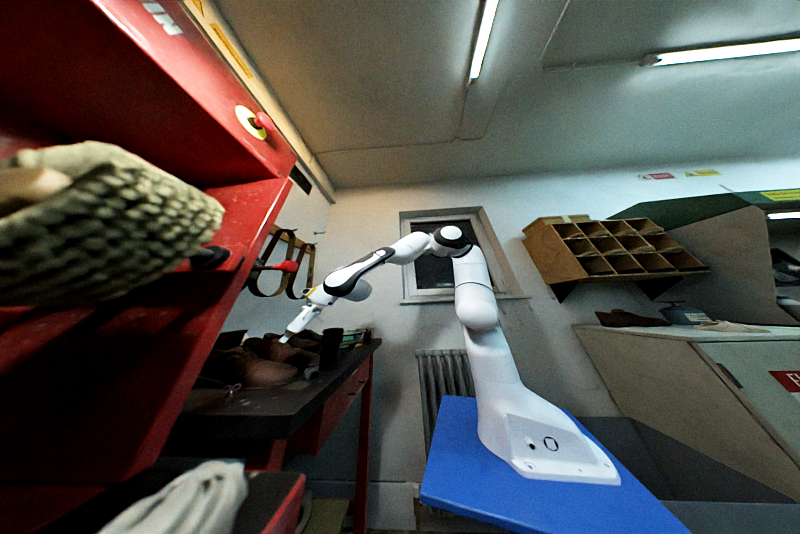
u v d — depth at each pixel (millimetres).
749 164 1551
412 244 562
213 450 267
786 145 1500
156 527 110
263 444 261
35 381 220
